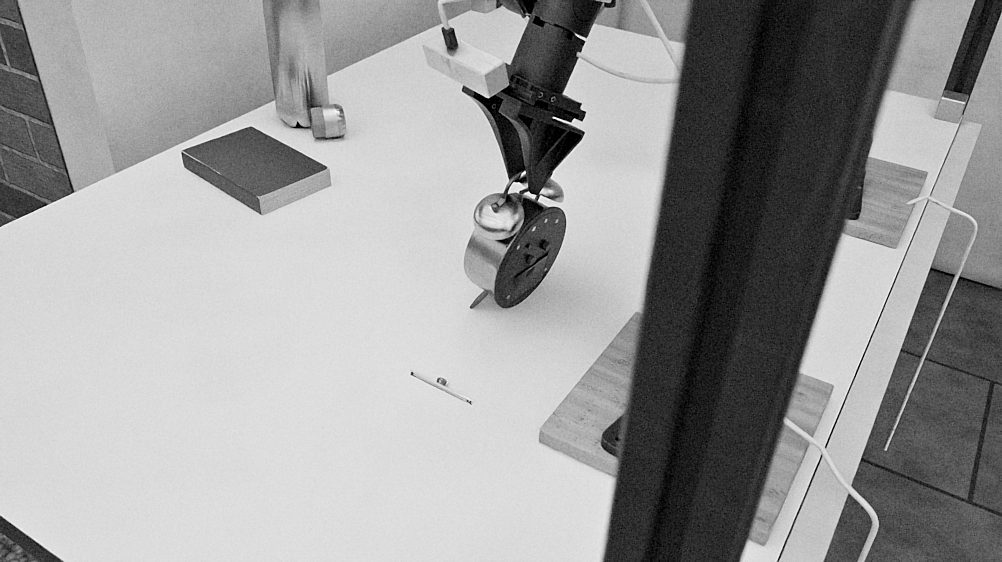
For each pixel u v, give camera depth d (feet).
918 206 3.680
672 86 4.693
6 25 3.872
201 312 2.913
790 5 0.581
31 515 2.199
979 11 4.221
